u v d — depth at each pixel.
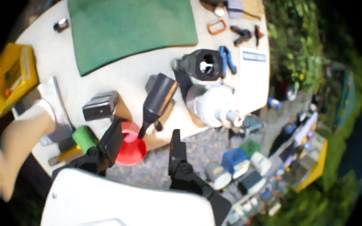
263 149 2.500
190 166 0.091
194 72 0.186
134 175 1.398
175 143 0.103
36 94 0.168
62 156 0.271
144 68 0.305
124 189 0.051
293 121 2.686
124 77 0.295
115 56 0.255
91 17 0.174
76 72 0.230
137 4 0.207
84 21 0.169
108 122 0.329
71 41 0.182
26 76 0.108
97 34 0.208
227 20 0.308
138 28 0.244
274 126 2.274
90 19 0.176
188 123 0.434
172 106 0.384
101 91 0.285
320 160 3.201
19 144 0.075
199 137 1.502
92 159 0.072
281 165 4.278
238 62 0.398
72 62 0.212
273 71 1.430
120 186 0.052
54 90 0.202
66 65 0.206
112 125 0.104
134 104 0.338
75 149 0.282
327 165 6.112
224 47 0.334
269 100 1.272
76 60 0.211
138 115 0.357
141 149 0.328
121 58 0.267
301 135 1.848
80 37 0.186
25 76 0.103
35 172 0.743
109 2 0.171
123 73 0.289
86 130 0.282
